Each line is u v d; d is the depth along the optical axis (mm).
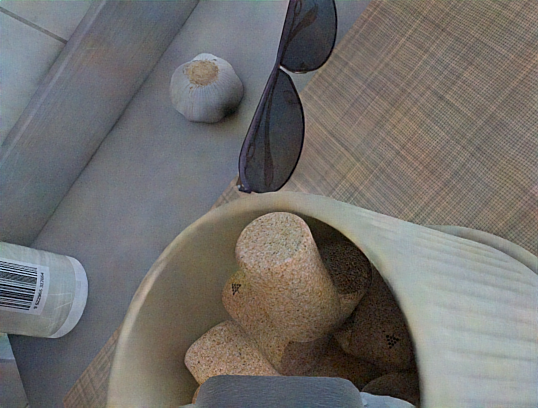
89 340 501
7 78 519
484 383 176
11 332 490
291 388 53
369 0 406
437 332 166
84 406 481
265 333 228
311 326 208
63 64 497
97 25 488
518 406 188
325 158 394
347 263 234
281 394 52
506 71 332
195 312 263
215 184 454
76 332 514
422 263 184
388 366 243
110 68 517
